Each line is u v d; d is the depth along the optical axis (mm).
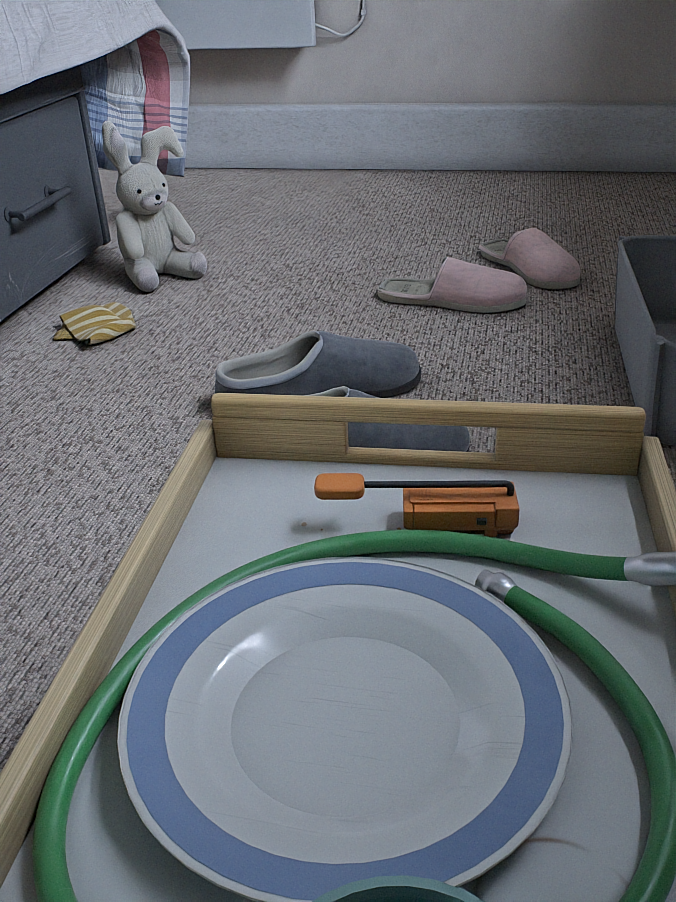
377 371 1106
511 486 515
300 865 326
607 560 464
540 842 349
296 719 401
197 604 451
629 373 1121
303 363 1079
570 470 576
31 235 1403
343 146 2139
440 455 590
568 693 414
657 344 930
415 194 1949
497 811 342
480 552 497
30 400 1159
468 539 499
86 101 1572
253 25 1949
